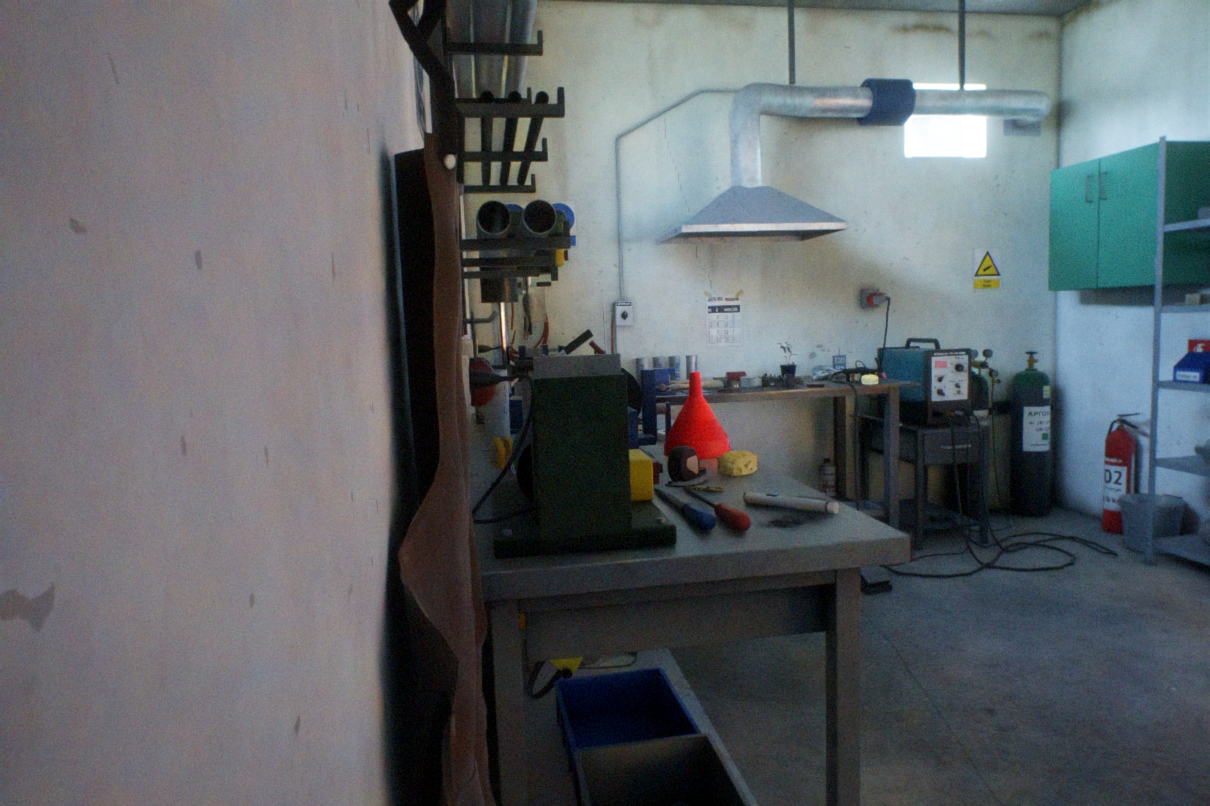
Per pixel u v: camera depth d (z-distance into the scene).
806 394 3.574
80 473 0.136
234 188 0.231
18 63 0.123
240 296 0.232
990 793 1.903
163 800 0.161
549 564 1.019
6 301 0.117
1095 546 3.816
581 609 1.112
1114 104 4.055
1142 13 3.848
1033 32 4.368
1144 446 3.988
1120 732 2.147
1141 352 3.976
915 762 2.050
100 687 0.138
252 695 0.223
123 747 0.145
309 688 0.289
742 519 1.123
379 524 0.488
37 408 0.124
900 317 4.405
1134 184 3.601
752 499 1.296
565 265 4.078
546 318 4.004
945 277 4.425
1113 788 1.899
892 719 2.273
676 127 4.101
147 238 0.169
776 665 2.659
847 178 4.276
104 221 0.149
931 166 4.348
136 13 0.168
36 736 0.118
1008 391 4.558
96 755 0.136
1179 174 3.482
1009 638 2.796
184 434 0.184
